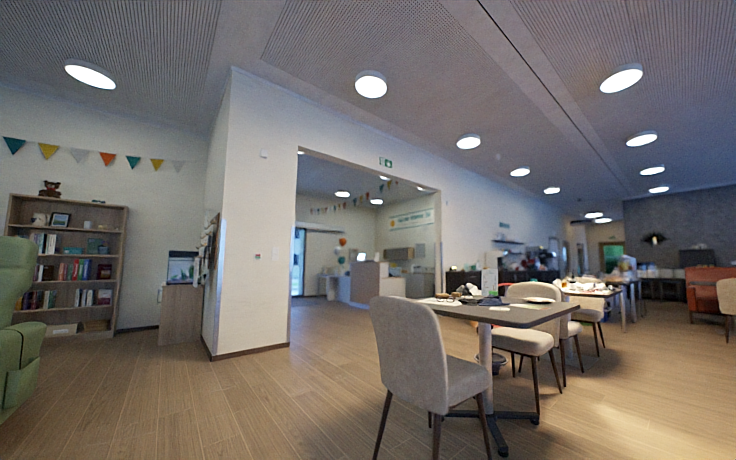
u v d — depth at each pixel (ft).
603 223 42.260
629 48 8.954
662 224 26.058
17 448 4.587
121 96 11.583
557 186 23.984
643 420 5.488
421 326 3.517
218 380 7.338
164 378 7.457
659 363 8.747
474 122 13.577
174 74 10.241
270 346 9.978
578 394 6.599
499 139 15.380
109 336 11.587
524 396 6.489
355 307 20.465
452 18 7.893
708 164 19.007
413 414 5.683
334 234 29.483
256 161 10.128
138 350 9.912
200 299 11.480
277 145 10.706
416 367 3.688
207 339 9.975
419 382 3.682
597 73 10.115
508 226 24.406
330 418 5.523
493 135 14.914
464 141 14.974
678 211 25.295
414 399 3.751
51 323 11.083
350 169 20.218
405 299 3.676
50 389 6.773
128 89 11.128
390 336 3.958
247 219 9.782
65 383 7.120
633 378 7.560
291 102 11.225
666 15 7.777
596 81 10.568
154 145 13.733
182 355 9.375
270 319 10.082
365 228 32.424
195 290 11.385
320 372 7.914
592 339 11.625
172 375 7.663
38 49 9.097
